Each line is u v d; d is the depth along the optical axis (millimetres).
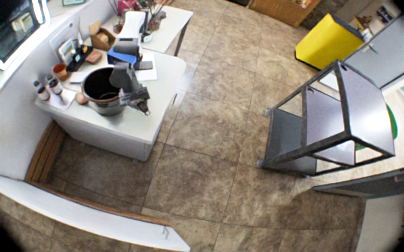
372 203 1787
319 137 1301
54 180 1291
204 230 1462
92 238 1187
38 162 1024
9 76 564
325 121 1386
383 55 1735
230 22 2683
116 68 483
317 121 1358
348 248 1663
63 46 765
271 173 1830
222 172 1716
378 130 983
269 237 1553
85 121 855
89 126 988
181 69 1111
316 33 2214
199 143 1772
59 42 760
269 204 1694
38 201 577
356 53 1909
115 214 981
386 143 967
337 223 1777
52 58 843
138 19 574
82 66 957
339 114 1477
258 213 1633
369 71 2083
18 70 611
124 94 602
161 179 1559
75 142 1476
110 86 892
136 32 544
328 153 1269
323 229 1710
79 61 916
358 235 1694
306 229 1669
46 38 699
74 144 1467
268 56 2536
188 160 1684
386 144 963
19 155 805
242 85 2177
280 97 2261
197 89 2000
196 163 1691
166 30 1226
